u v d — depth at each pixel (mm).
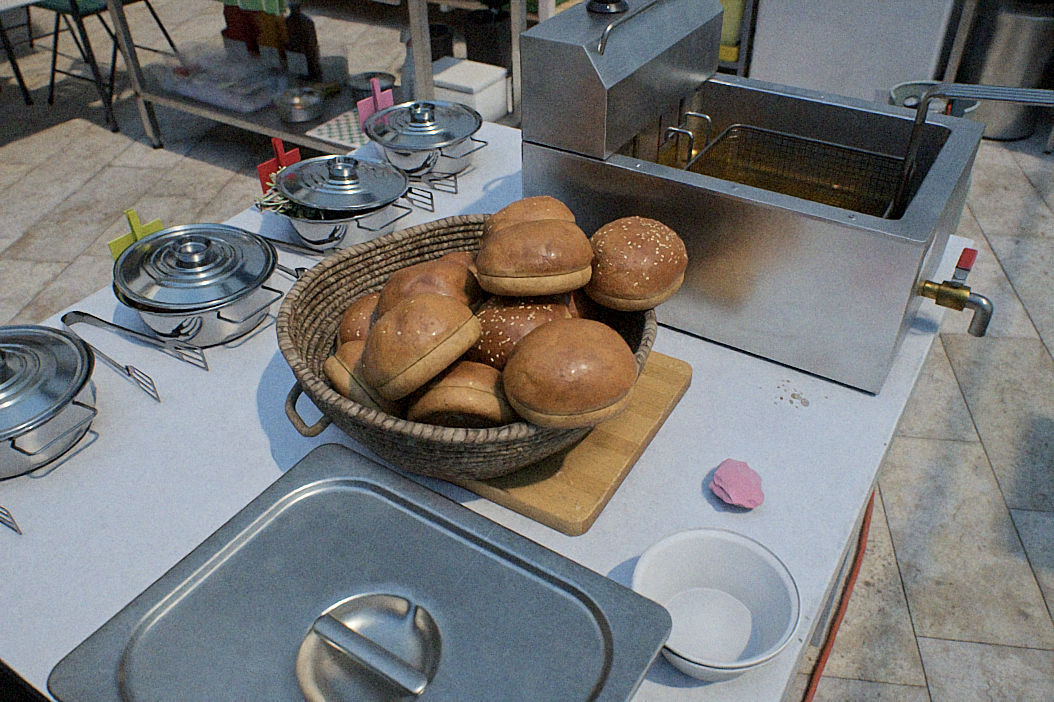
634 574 653
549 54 888
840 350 892
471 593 599
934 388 2193
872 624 1645
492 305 768
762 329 929
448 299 687
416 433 675
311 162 1192
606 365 660
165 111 3725
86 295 2588
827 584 715
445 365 664
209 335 967
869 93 3476
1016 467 1968
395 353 657
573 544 751
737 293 922
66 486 815
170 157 3353
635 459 820
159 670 555
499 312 753
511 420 706
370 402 733
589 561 736
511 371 675
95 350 966
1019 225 2842
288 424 880
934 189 862
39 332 894
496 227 834
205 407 902
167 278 952
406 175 1170
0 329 892
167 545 757
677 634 667
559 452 812
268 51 3367
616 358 668
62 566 740
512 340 733
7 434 779
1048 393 2171
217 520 779
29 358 845
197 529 771
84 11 3404
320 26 4645
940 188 864
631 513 778
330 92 3201
